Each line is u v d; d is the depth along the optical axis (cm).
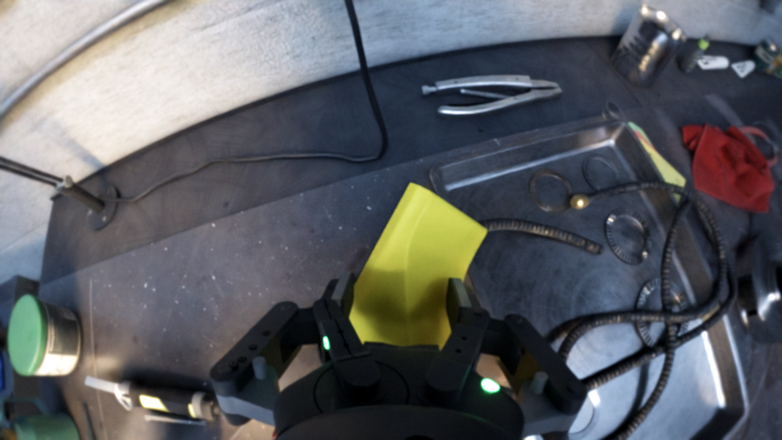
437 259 19.5
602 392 25.5
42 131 30.1
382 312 17.7
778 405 18.7
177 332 31.3
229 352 10.4
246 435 26.7
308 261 33.9
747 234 30.3
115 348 30.5
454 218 19.3
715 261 29.6
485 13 40.2
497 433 5.6
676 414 22.8
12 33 16.8
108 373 29.2
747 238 30.0
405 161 38.5
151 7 23.8
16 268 53.4
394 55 44.3
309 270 33.5
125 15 23.0
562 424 8.7
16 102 22.6
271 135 41.8
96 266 35.3
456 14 39.6
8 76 20.3
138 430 26.4
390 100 42.8
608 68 44.7
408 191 19.2
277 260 34.2
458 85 41.0
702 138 34.4
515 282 31.1
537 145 34.2
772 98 42.9
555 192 34.9
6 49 17.6
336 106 43.0
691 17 43.4
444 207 18.7
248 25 32.7
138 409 27.5
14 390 26.2
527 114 40.7
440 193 31.7
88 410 26.9
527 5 39.8
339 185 37.4
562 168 36.1
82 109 31.5
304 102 43.8
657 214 32.2
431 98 42.6
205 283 33.5
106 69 28.7
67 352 27.4
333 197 36.8
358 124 41.4
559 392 8.8
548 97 40.6
